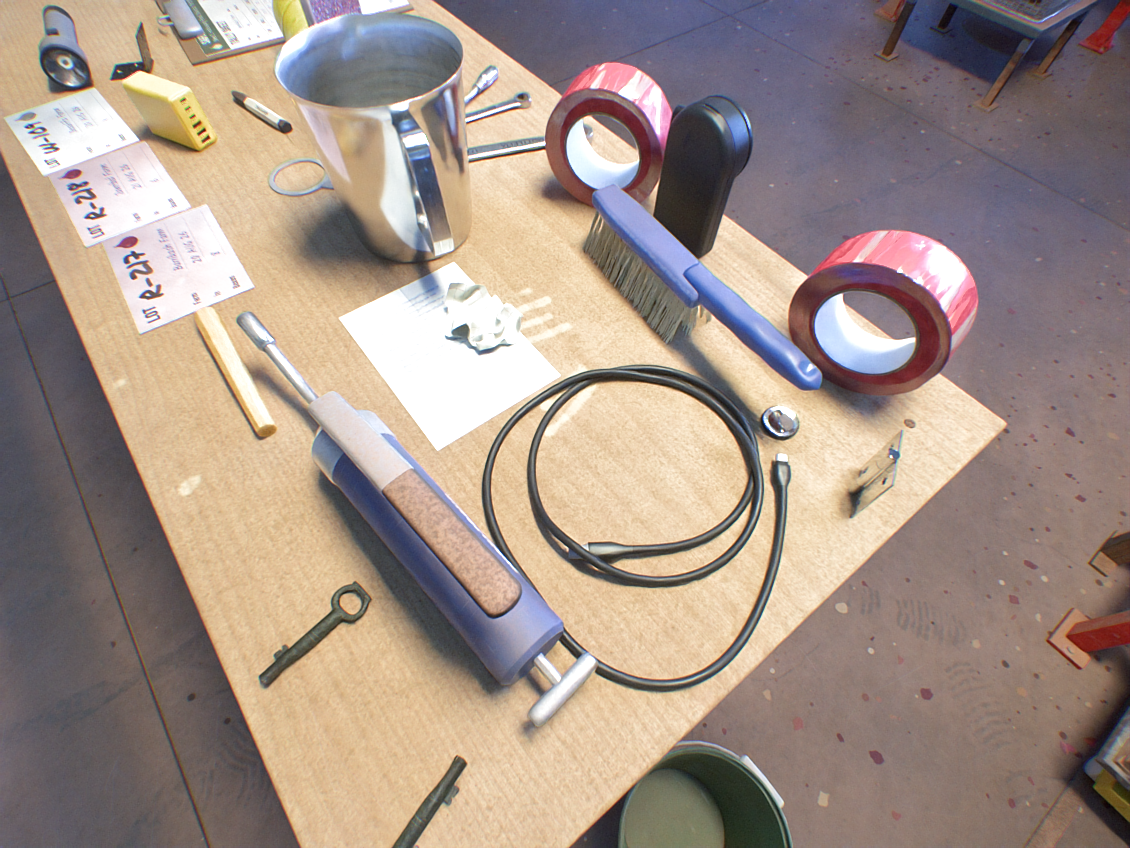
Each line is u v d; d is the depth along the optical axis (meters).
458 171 0.490
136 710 1.138
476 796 0.322
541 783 0.326
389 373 0.475
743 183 2.060
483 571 0.270
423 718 0.342
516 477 0.427
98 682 1.163
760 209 1.986
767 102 2.343
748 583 0.389
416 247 0.523
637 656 0.363
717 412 0.462
